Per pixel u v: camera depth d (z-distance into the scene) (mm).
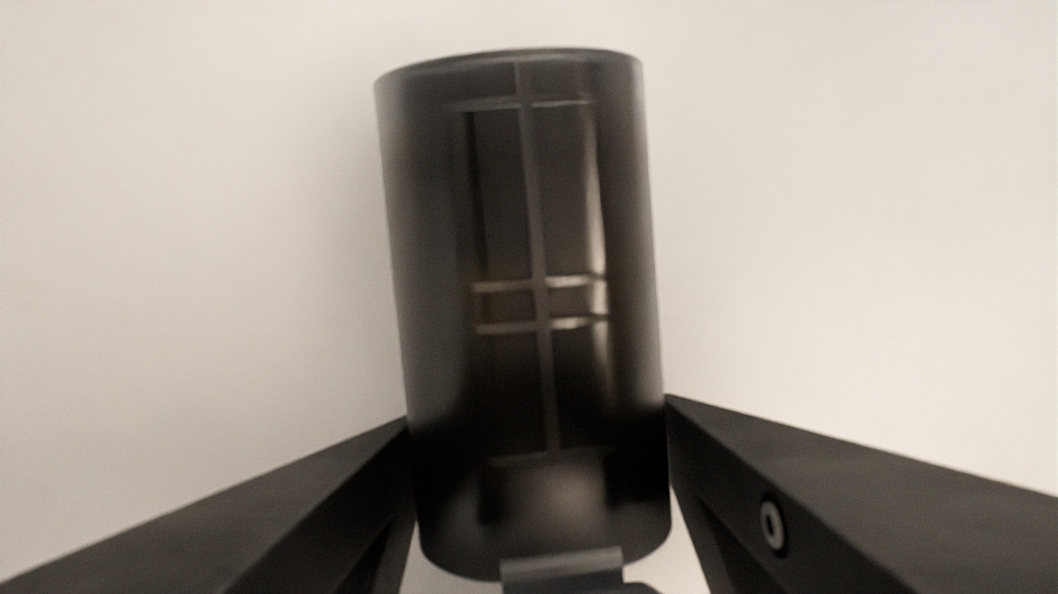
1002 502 59
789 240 122
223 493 78
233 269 114
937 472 67
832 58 121
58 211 112
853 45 122
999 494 61
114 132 112
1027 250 126
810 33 121
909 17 122
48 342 112
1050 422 127
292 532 68
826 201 122
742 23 120
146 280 113
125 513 114
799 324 123
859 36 122
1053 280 126
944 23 123
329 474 83
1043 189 126
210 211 114
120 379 114
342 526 80
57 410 113
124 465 114
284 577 66
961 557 51
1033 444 127
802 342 123
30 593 57
